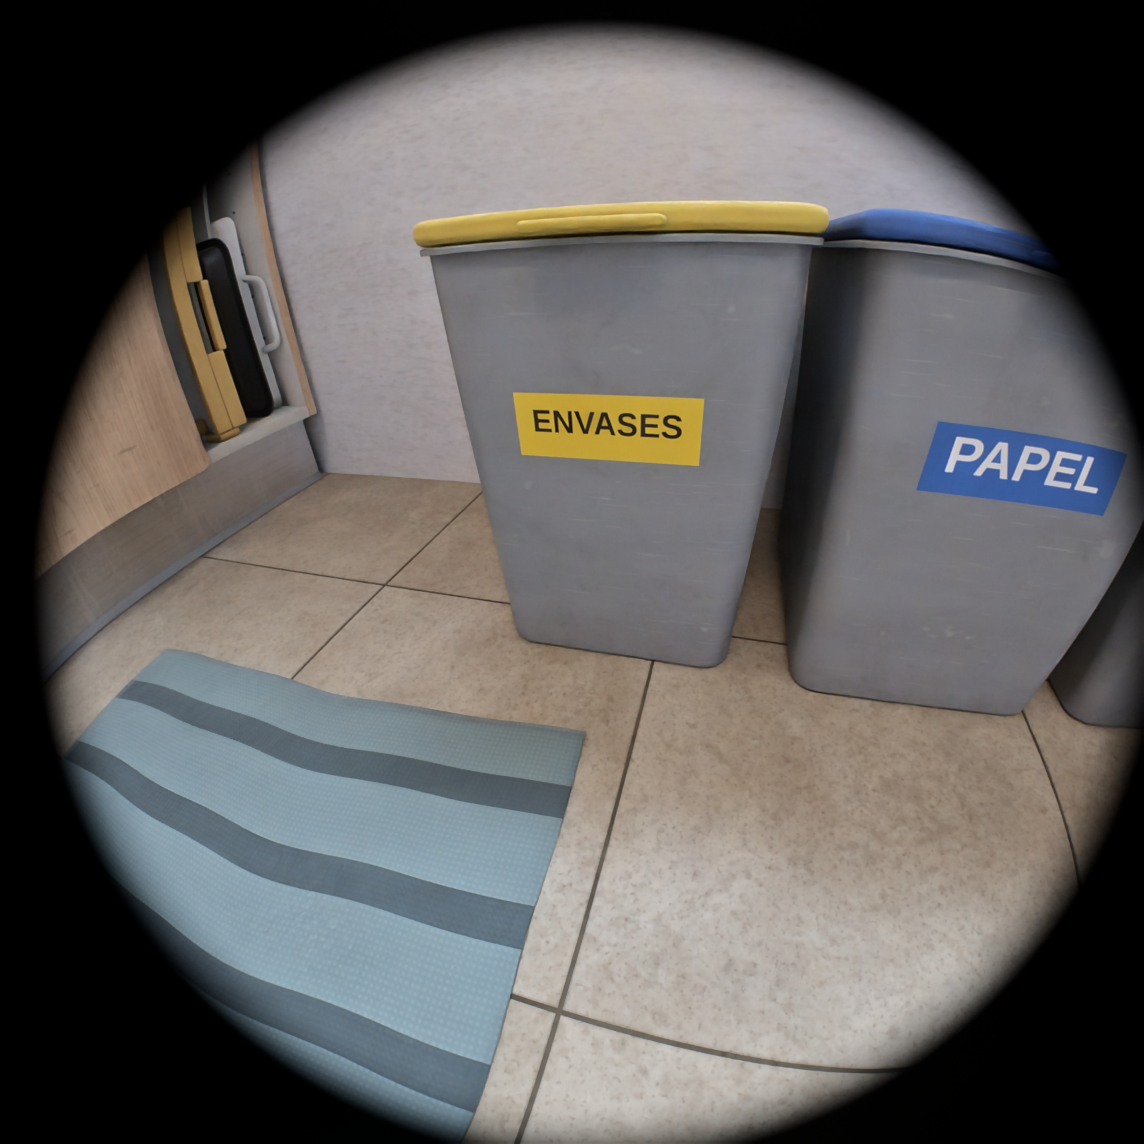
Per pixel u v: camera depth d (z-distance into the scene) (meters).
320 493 0.815
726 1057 0.223
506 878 0.302
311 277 0.680
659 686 0.438
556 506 0.381
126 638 0.512
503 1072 0.220
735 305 0.268
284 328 0.699
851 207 0.479
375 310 0.689
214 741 0.391
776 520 0.680
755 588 0.553
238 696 0.432
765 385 0.292
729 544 0.365
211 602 0.566
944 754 0.365
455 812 0.341
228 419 0.645
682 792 0.353
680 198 0.520
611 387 0.315
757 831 0.326
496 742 0.388
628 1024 0.239
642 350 0.296
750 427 0.309
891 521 0.312
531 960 0.267
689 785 0.358
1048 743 0.362
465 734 0.395
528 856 0.313
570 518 0.385
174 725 0.404
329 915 0.282
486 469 0.377
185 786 0.354
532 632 0.477
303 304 0.709
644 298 0.278
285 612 0.545
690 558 0.380
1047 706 0.393
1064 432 0.249
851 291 0.282
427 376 0.730
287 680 0.449
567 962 0.265
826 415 0.354
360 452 0.845
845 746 0.378
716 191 0.507
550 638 0.476
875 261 0.238
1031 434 0.256
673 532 0.370
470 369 0.330
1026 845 0.296
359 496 0.796
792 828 0.326
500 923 0.279
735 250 0.251
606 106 0.480
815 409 0.403
